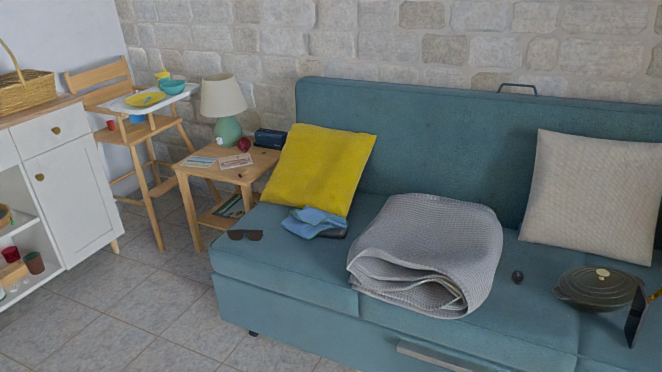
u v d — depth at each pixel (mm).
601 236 1514
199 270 2318
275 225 1850
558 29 1673
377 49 2004
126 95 2765
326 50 2118
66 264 2170
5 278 2067
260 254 1692
